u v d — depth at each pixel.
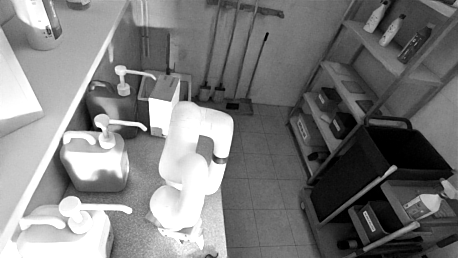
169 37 2.182
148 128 1.190
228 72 2.614
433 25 1.359
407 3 1.737
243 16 2.176
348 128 1.929
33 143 0.349
